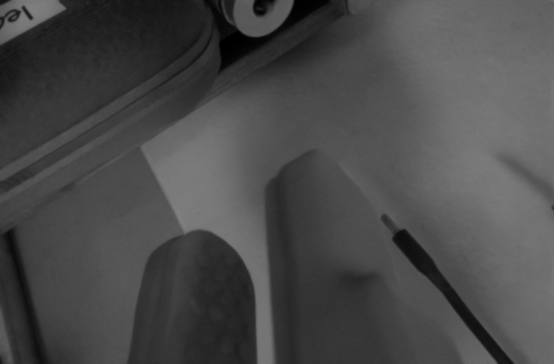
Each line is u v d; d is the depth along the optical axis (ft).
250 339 0.225
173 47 0.533
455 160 0.758
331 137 0.839
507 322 0.631
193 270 0.214
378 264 0.172
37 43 0.476
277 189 0.193
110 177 1.848
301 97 0.899
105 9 0.487
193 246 0.229
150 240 1.665
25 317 1.607
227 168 0.866
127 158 1.871
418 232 0.719
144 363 0.176
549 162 0.717
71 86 0.503
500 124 0.767
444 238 0.705
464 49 0.854
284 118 0.886
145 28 0.505
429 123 0.802
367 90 0.867
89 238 1.737
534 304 0.633
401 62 0.877
